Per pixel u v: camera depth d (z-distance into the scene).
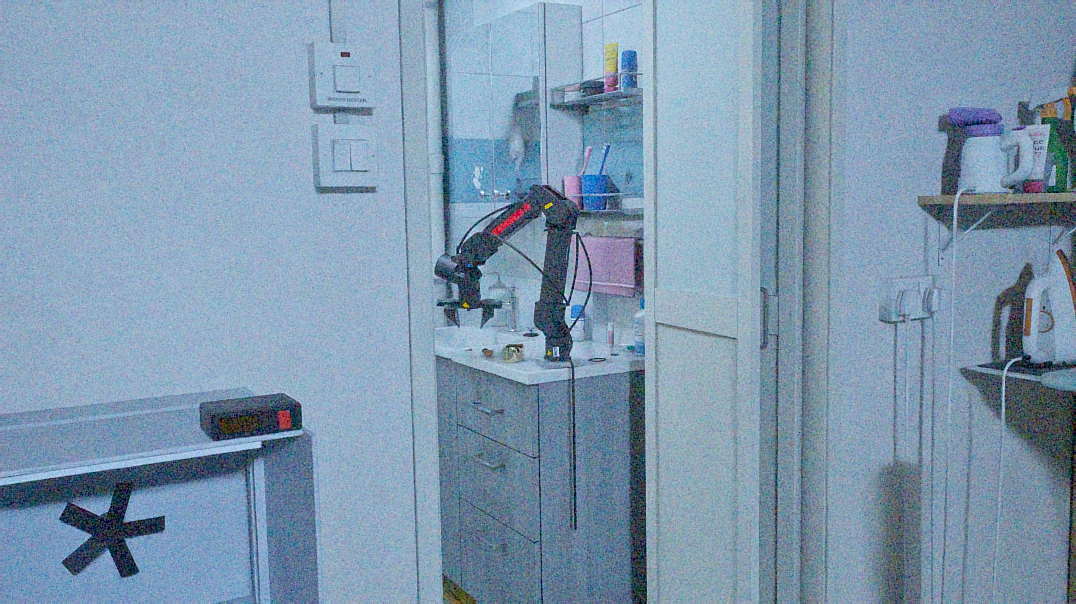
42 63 1.130
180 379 1.238
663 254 2.128
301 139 1.294
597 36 2.592
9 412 1.141
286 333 1.305
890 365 1.949
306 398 1.326
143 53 1.185
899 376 1.966
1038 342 2.024
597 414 2.321
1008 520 2.200
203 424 0.992
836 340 1.847
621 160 2.532
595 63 2.609
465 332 3.078
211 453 0.957
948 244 2.013
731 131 1.868
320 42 1.263
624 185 2.528
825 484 1.873
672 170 2.073
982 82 2.028
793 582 1.930
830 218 1.817
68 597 1.158
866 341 1.907
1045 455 2.256
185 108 1.215
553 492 2.273
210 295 1.249
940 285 2.011
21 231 1.133
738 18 1.826
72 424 1.048
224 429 0.957
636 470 2.396
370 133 1.308
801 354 1.892
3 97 1.113
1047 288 1.984
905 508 1.937
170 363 1.230
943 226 1.994
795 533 1.921
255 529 1.195
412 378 1.396
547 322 2.261
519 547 2.326
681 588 2.140
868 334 1.908
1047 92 2.006
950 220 2.010
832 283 1.828
